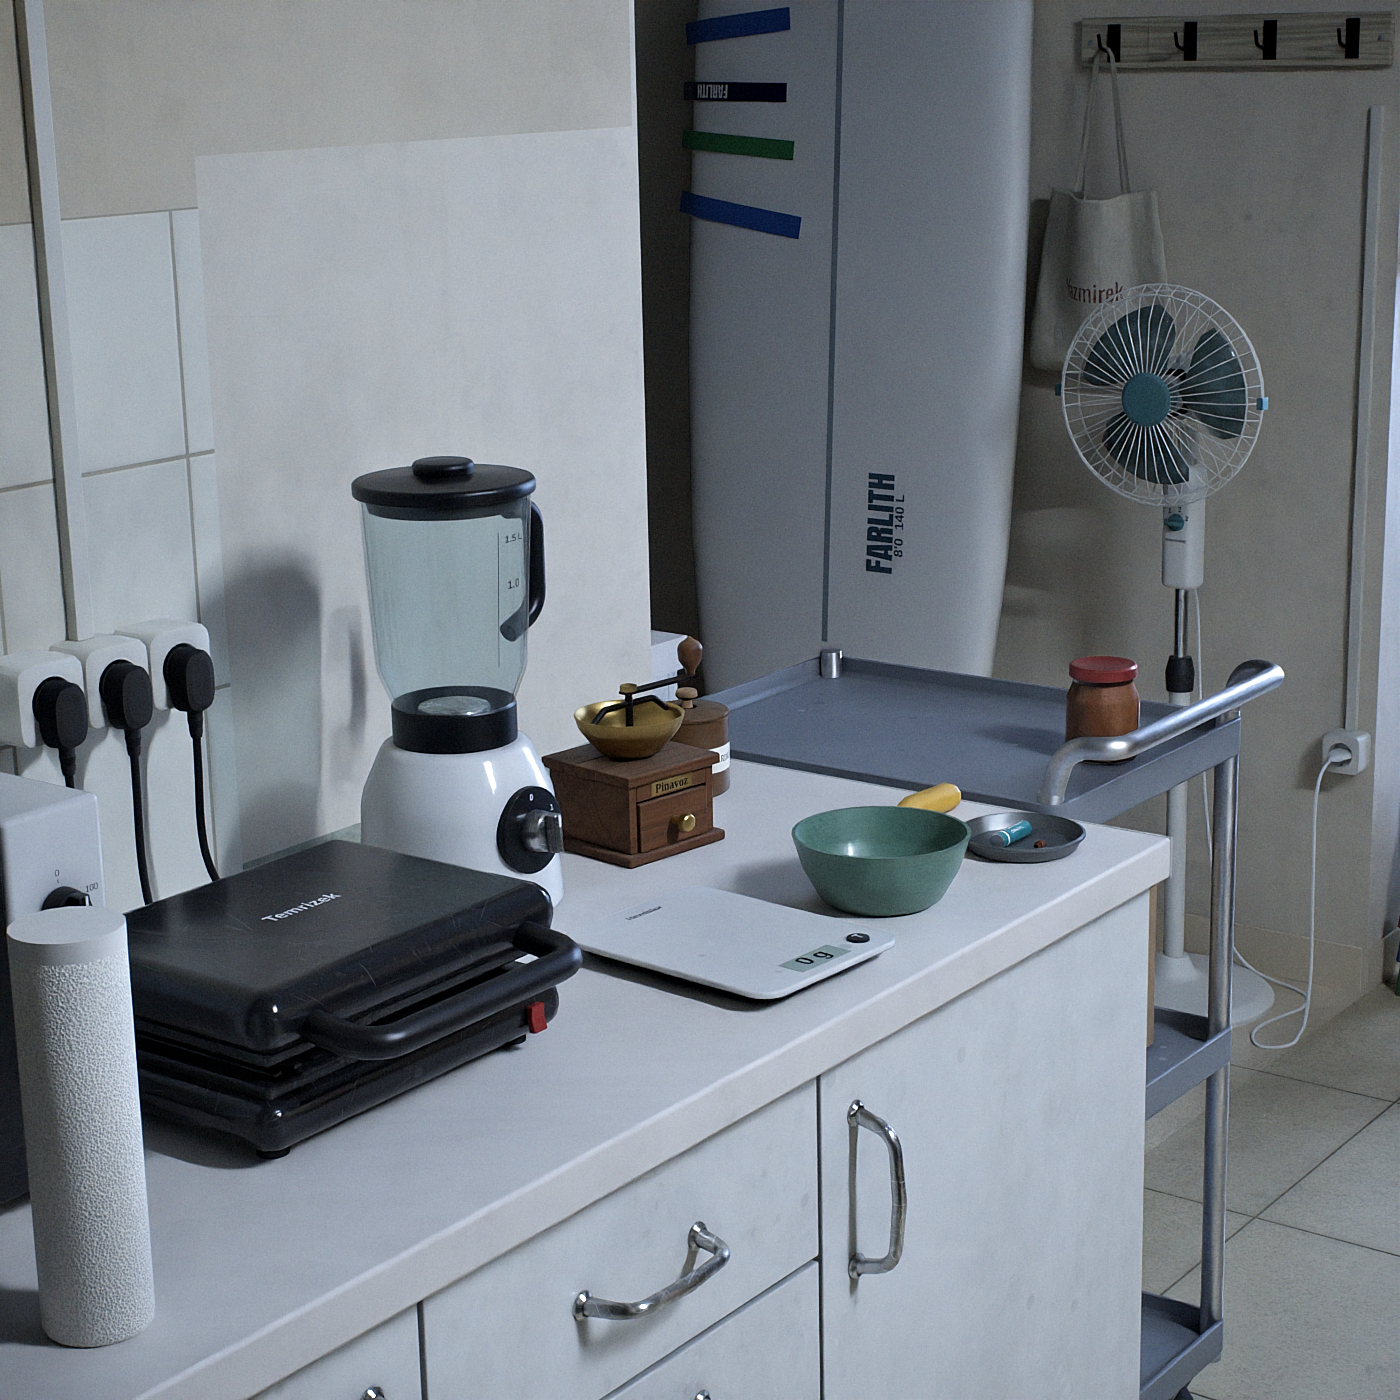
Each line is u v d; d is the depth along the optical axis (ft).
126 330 6.939
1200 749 8.986
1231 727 9.161
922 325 14.663
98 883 5.457
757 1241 6.411
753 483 15.511
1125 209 14.209
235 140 7.155
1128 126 14.318
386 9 7.547
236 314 7.240
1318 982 14.706
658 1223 6.066
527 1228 5.568
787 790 8.368
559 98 8.196
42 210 6.624
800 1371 6.649
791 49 14.906
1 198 6.567
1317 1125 12.865
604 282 8.489
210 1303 5.073
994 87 14.220
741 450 15.531
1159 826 15.118
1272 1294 11.185
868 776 8.637
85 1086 4.784
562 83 8.198
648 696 7.821
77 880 5.411
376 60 7.541
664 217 16.311
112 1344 4.924
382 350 7.715
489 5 7.888
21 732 6.646
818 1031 6.387
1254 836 14.767
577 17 8.214
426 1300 5.436
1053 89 14.540
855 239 14.836
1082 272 14.274
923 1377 7.163
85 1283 4.873
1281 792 14.610
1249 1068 13.574
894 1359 7.023
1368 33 13.360
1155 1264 11.472
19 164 6.597
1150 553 14.783
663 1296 5.877
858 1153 6.736
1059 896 7.308
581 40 8.243
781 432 15.333
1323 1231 11.750
